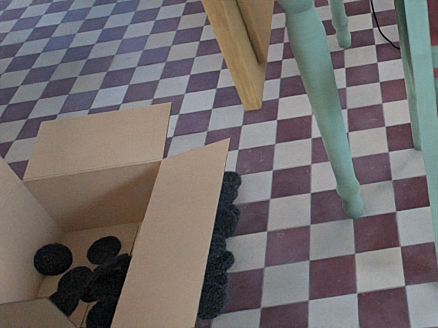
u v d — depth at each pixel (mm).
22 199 1258
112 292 1218
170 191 1161
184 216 1093
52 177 1264
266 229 1320
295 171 1446
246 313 1166
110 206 1342
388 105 1586
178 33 2030
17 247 1221
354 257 1231
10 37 2177
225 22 878
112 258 1289
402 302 1137
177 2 2204
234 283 1223
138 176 1282
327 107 1069
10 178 1231
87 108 1767
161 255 1038
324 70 1014
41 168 1280
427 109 866
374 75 1696
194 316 914
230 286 1219
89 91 1835
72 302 1229
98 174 1269
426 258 1204
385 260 1214
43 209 1324
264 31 1120
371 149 1468
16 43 2136
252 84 962
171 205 1129
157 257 1038
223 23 879
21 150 1658
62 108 1786
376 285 1173
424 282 1163
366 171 1413
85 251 1335
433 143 915
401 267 1196
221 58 1874
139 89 1806
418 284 1162
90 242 1353
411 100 1321
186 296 949
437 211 1013
